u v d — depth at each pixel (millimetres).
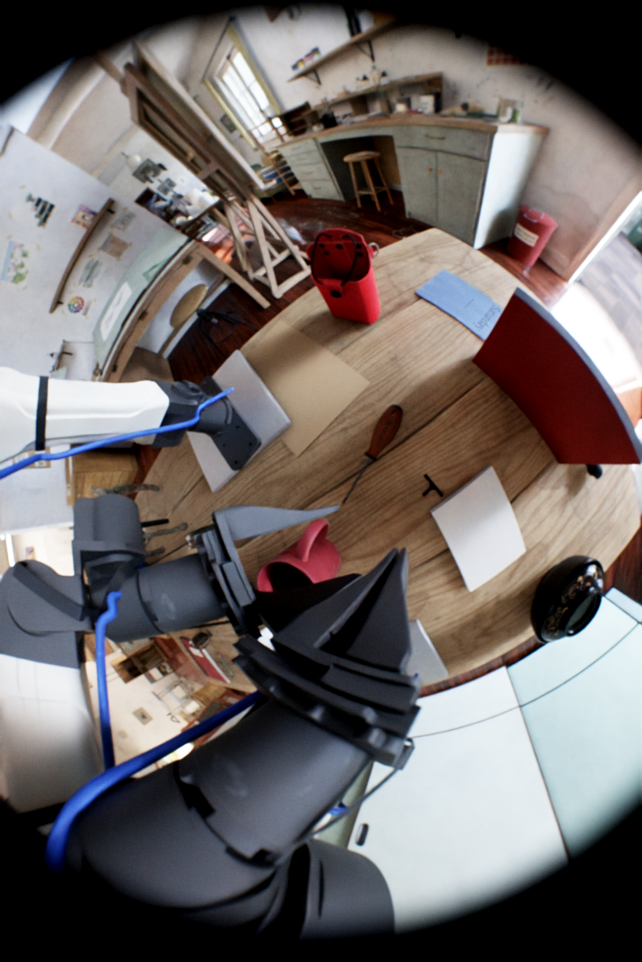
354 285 167
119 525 121
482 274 143
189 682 2425
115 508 125
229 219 574
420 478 239
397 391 245
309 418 294
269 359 318
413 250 190
